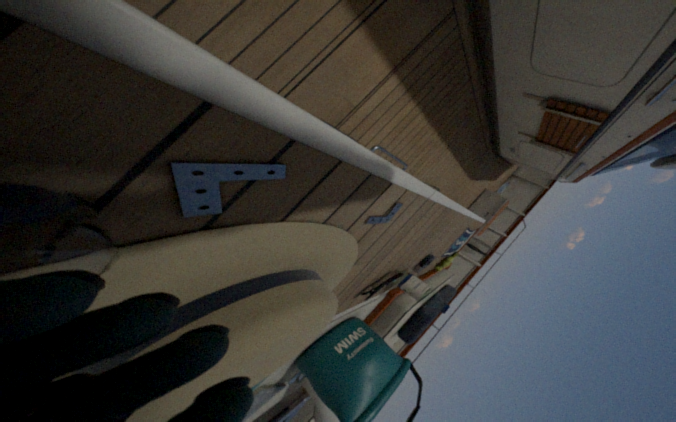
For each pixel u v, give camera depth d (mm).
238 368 173
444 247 1028
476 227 1446
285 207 210
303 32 524
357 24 598
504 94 1271
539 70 969
